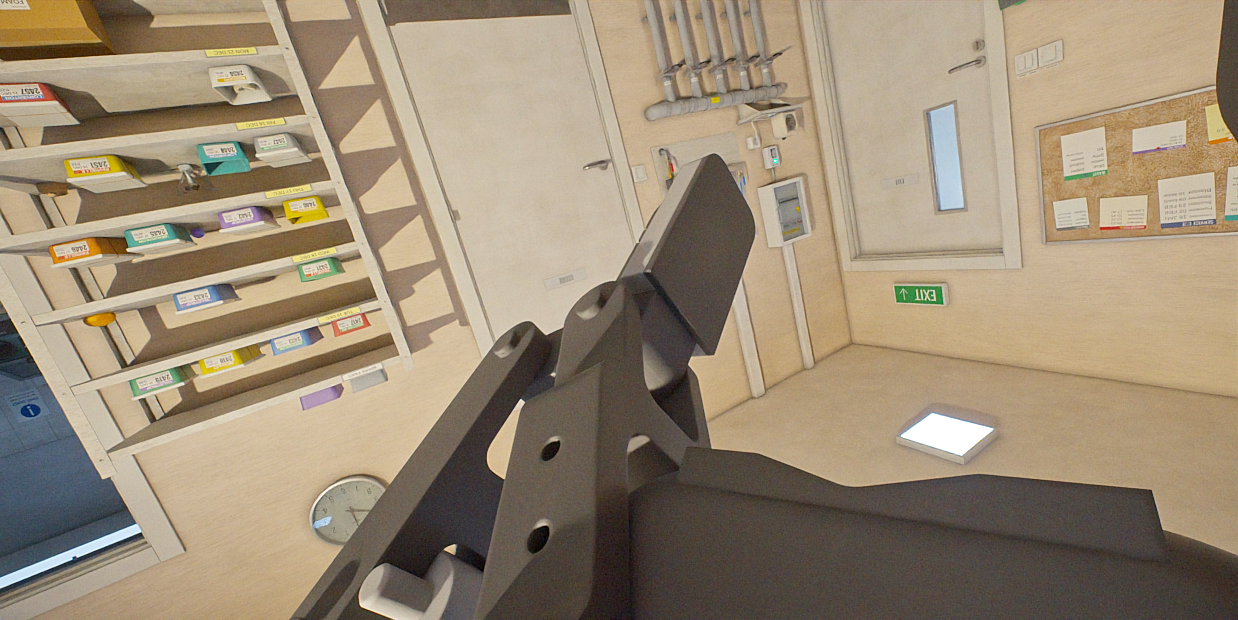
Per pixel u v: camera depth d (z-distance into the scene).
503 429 2.330
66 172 1.418
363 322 1.719
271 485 1.896
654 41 2.501
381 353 1.874
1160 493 1.586
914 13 2.552
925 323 2.994
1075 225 2.187
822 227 3.306
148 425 1.657
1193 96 1.768
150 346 1.696
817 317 3.348
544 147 2.326
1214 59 1.707
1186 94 1.777
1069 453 1.872
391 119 2.004
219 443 1.808
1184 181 1.853
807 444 2.406
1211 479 1.587
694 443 0.065
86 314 1.362
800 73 3.102
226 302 1.526
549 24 2.294
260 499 1.882
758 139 2.881
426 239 2.102
